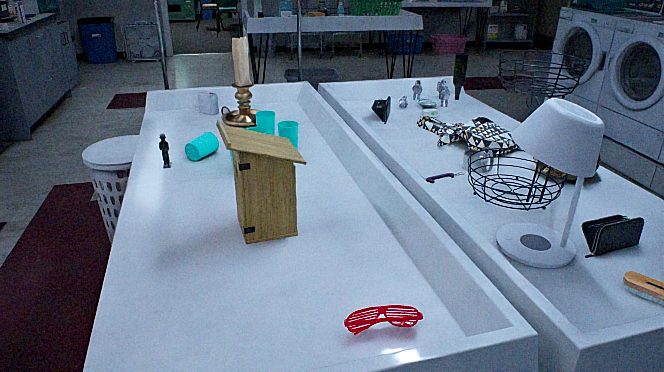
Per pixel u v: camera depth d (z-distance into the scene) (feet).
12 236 9.024
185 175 5.082
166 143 5.130
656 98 10.631
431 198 4.135
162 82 19.632
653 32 10.662
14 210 9.931
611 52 11.950
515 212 4.444
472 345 2.572
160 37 7.824
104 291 3.342
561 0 25.269
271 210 3.866
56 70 16.140
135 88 18.770
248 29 15.361
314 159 5.508
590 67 12.525
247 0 24.184
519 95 18.496
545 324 2.803
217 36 29.846
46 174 11.551
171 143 5.910
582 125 3.208
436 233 3.600
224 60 23.588
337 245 3.917
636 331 2.664
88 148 8.220
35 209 9.985
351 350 2.886
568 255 3.723
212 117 6.834
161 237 3.987
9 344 6.526
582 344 2.577
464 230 3.649
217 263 3.670
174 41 28.438
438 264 3.446
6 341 6.575
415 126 6.584
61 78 16.591
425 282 3.490
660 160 10.828
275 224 3.932
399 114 7.055
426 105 7.260
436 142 6.045
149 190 4.757
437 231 3.625
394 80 7.840
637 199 4.706
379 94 7.764
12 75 12.809
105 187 7.972
